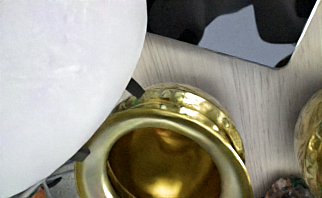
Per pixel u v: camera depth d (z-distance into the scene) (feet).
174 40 0.614
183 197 0.625
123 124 0.391
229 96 0.653
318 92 0.487
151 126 0.397
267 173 0.696
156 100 0.455
